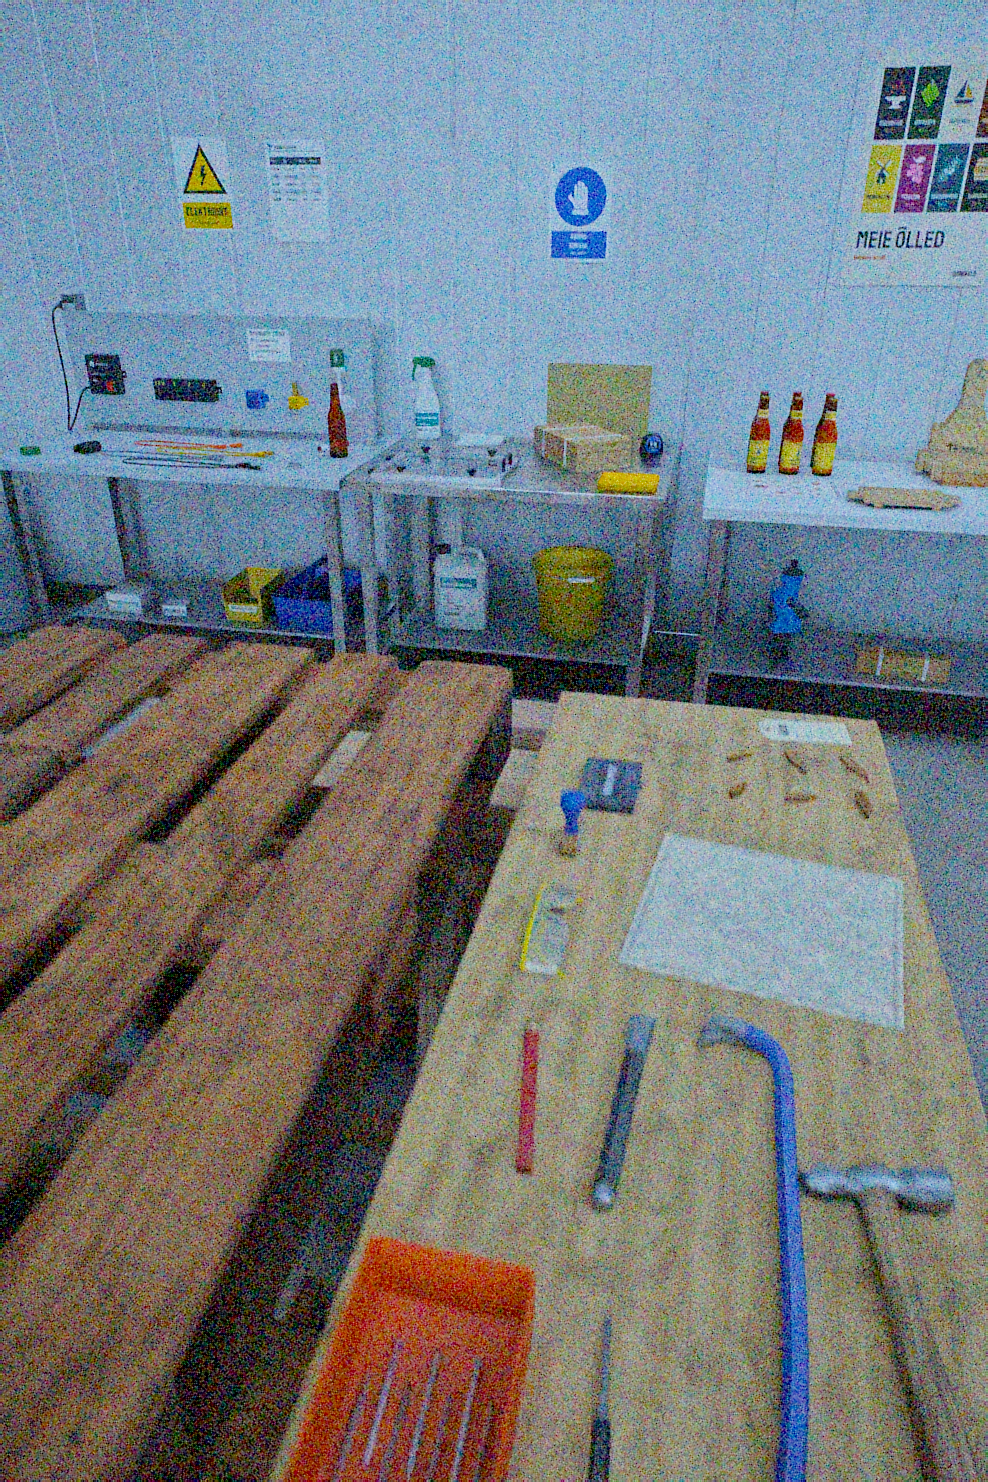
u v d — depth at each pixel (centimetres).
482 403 351.1
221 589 351.8
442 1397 60.4
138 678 146.3
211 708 137.5
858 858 111.2
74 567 421.0
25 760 124.4
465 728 132.3
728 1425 59.4
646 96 298.7
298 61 314.5
